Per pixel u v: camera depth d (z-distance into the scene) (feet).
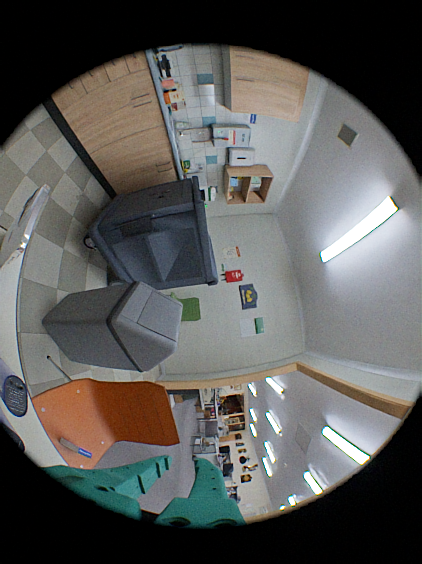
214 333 8.161
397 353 1.352
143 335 1.828
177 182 3.839
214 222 9.634
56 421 0.630
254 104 1.978
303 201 5.872
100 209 4.168
